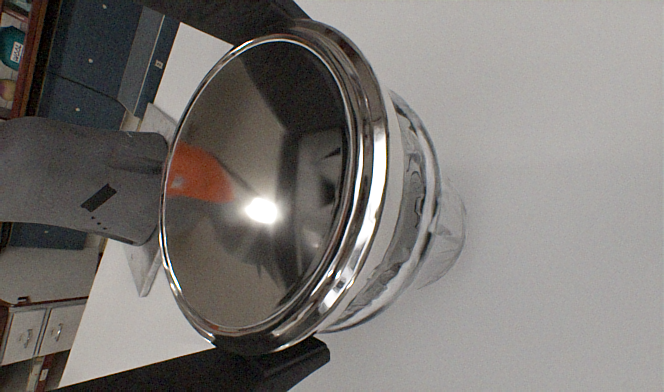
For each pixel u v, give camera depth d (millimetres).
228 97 69
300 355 59
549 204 135
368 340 188
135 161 419
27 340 1639
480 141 159
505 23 159
